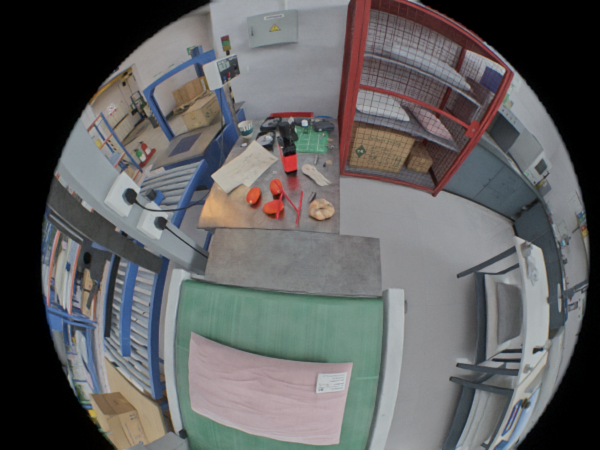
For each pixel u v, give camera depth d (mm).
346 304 515
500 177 1006
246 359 390
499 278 941
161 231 403
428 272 1312
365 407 405
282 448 343
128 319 528
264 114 1517
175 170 902
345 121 988
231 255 572
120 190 210
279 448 342
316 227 633
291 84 1161
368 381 436
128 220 283
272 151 776
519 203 1145
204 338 426
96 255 368
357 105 974
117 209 217
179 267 1301
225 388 328
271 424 301
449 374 1009
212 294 515
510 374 407
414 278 1296
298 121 822
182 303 500
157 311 632
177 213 772
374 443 349
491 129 883
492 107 391
